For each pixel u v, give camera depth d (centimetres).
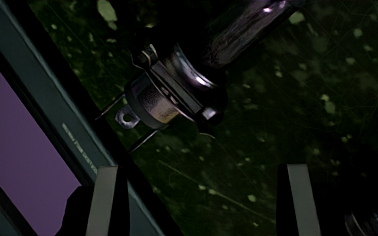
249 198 32.6
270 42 27.2
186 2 27.8
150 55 25.2
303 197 18.0
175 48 25.4
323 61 26.7
